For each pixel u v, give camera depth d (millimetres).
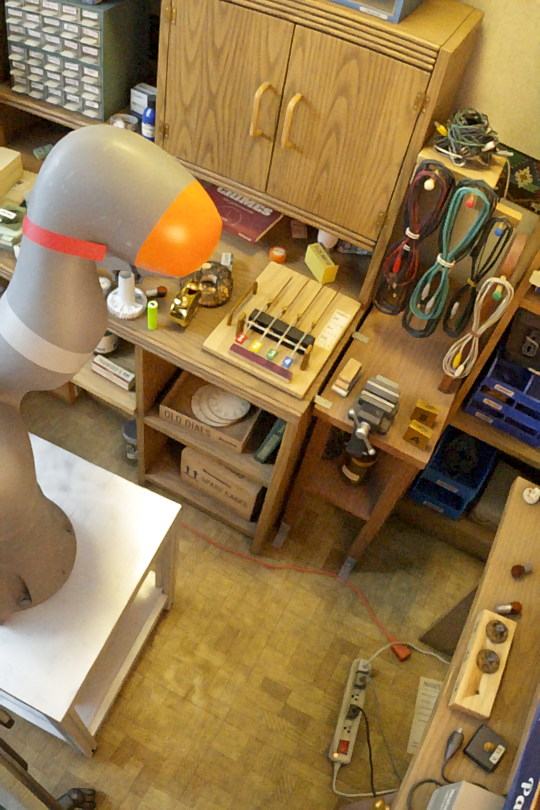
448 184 1142
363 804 1265
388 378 1422
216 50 1203
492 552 1165
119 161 710
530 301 1237
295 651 1712
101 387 1656
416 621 1800
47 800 669
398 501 1884
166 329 1392
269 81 1203
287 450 1420
